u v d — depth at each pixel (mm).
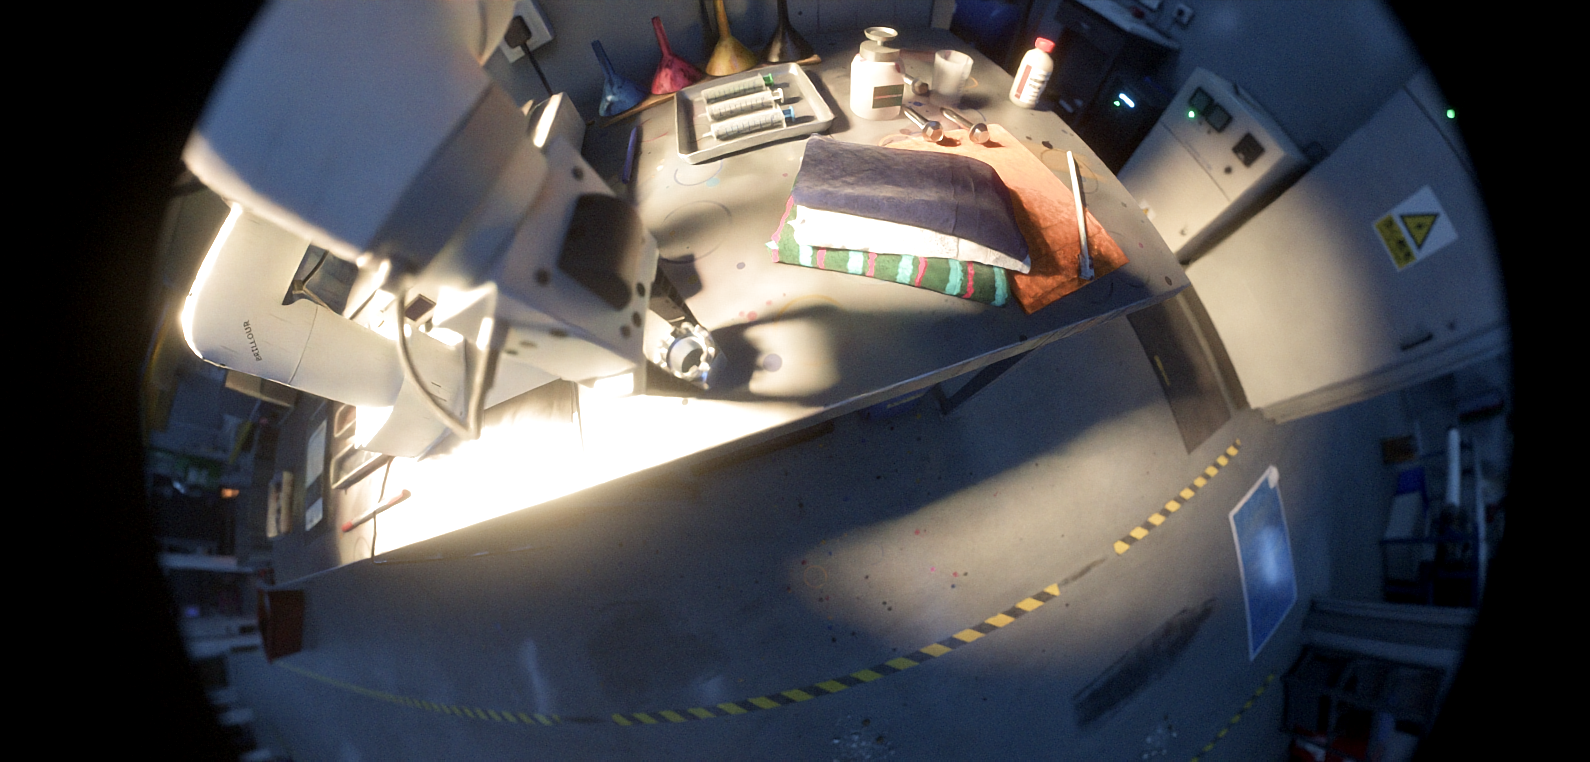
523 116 70
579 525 1064
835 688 910
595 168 351
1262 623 785
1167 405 1124
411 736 673
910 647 943
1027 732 818
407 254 55
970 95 375
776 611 988
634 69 412
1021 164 324
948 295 280
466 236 68
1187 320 1230
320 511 217
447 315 82
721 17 317
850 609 985
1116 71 1167
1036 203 306
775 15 403
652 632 963
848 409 278
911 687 903
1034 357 1194
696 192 323
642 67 415
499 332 93
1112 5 785
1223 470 1028
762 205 312
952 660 923
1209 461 1046
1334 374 553
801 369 264
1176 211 988
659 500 845
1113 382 1159
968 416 1141
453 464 248
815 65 402
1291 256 633
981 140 319
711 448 251
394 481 243
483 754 730
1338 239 414
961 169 258
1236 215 838
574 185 109
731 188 322
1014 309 275
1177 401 1121
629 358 147
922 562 1019
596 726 844
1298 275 627
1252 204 759
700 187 325
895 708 883
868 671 925
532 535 895
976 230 242
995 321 272
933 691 894
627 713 870
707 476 1109
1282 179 580
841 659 939
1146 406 1127
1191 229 952
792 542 1048
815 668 932
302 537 208
